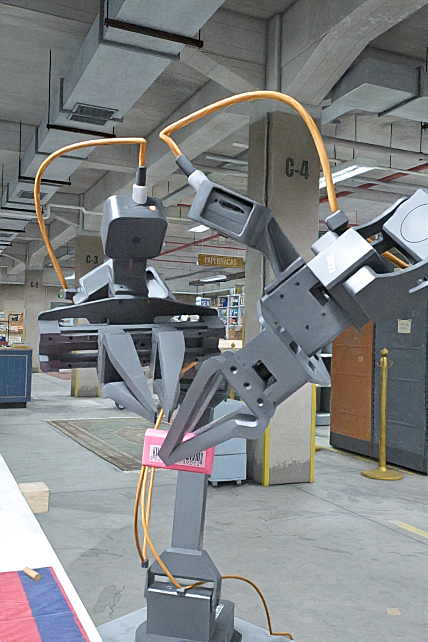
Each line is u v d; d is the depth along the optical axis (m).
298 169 4.555
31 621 0.632
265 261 4.517
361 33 3.979
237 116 5.497
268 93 0.393
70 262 19.943
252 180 4.748
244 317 4.784
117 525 3.431
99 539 3.191
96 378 10.413
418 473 5.024
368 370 5.640
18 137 6.991
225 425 0.375
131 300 0.516
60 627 0.620
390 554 3.092
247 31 4.545
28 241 16.028
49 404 9.150
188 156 6.746
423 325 5.031
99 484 4.353
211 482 4.498
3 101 6.369
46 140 5.611
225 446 4.334
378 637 2.229
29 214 8.917
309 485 4.492
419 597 2.587
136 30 3.490
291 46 4.369
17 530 0.920
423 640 2.219
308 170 4.589
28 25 4.124
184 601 0.854
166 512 3.705
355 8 3.710
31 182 7.146
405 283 0.357
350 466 5.217
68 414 8.072
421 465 4.998
